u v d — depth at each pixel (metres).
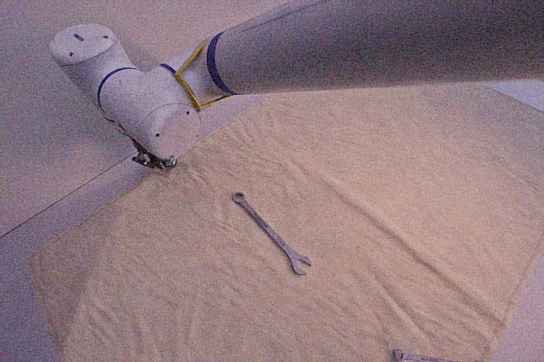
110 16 0.477
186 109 0.354
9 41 0.403
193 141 0.407
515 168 0.663
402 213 0.605
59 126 0.538
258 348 0.471
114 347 0.478
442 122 0.755
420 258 0.543
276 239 0.572
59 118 0.528
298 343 0.474
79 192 0.663
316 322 0.491
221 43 0.326
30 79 0.453
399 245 0.563
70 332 0.494
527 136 0.718
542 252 0.549
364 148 0.712
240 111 0.805
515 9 0.120
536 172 0.655
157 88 0.360
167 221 0.612
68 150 0.585
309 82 0.250
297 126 0.763
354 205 0.613
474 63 0.147
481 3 0.128
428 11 0.145
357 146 0.716
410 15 0.153
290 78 0.260
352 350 0.465
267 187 0.654
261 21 0.266
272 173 0.676
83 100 0.539
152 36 0.556
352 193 0.634
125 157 0.715
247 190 0.651
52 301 0.524
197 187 0.660
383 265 0.543
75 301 0.523
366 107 0.798
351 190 0.641
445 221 0.592
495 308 0.489
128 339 0.485
